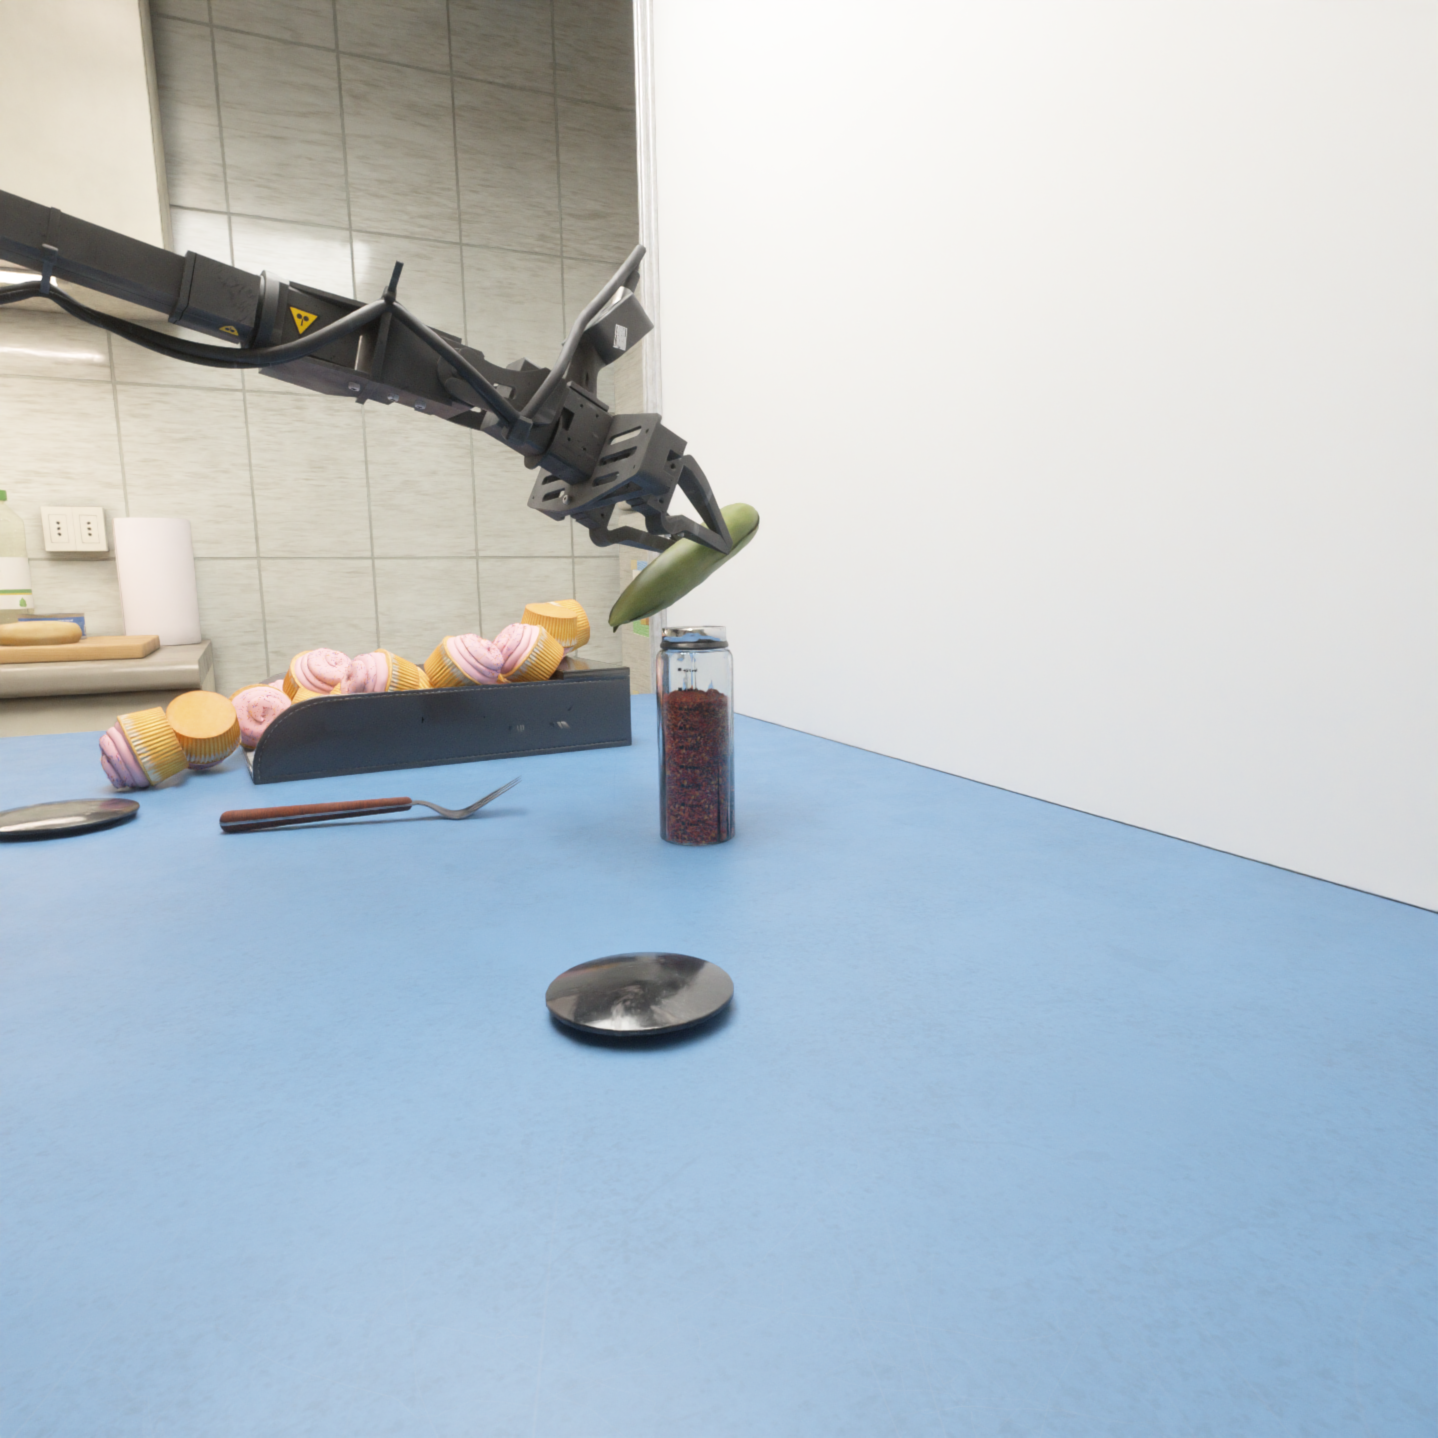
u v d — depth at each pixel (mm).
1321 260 510
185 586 1706
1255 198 540
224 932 477
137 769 785
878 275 859
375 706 851
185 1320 229
